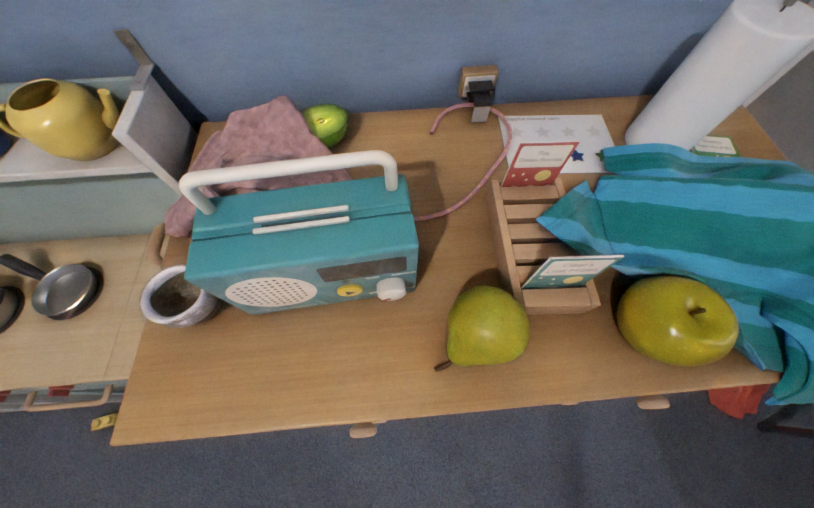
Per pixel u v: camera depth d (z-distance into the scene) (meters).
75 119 0.321
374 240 0.219
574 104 0.433
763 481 0.878
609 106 0.431
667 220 0.311
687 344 0.229
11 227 0.586
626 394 0.271
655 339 0.241
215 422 0.262
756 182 0.279
